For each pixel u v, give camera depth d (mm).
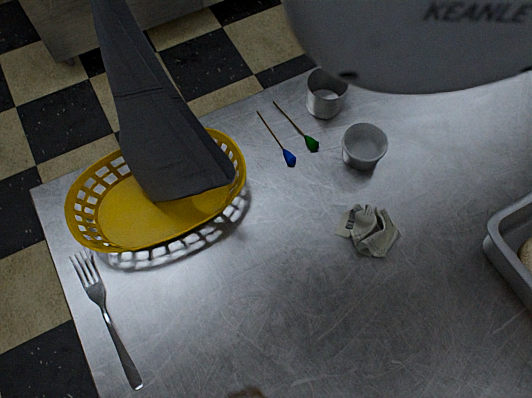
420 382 510
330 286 559
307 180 625
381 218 574
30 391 1338
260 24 1986
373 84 144
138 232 590
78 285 562
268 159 640
